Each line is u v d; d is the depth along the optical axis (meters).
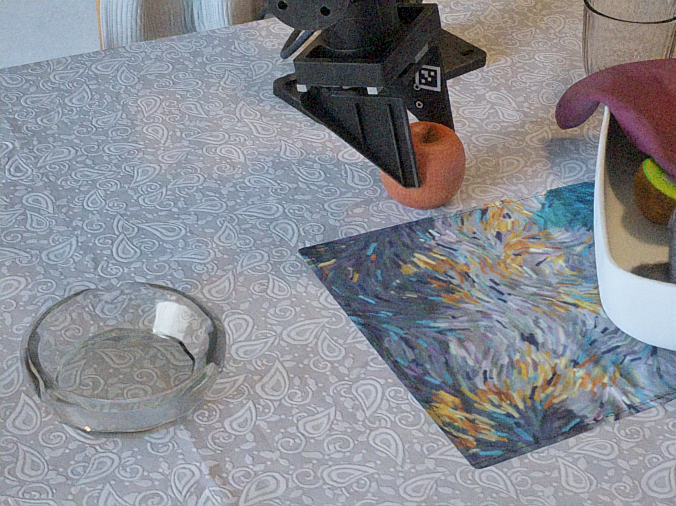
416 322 0.938
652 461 0.836
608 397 0.881
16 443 0.834
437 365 0.902
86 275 0.973
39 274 0.972
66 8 2.350
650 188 1.002
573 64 1.250
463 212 1.049
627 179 1.079
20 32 2.336
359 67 0.965
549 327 0.938
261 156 1.108
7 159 1.094
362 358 0.907
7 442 0.834
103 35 1.406
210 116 1.157
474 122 1.161
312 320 0.938
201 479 0.814
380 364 0.903
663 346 0.911
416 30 0.997
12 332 0.919
